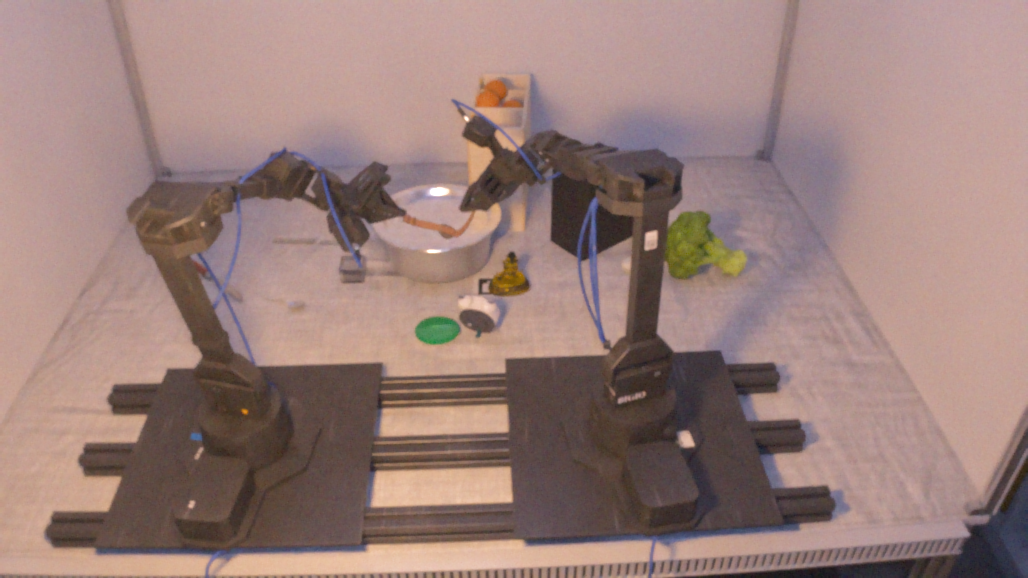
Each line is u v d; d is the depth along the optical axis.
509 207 1.802
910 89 1.393
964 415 1.259
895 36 1.434
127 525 1.116
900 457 1.283
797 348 1.505
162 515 1.132
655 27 1.926
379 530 1.133
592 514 1.142
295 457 1.215
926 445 1.303
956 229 1.269
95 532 1.113
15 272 1.402
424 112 2.024
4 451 1.285
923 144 1.359
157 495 1.162
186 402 1.322
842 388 1.416
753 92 2.036
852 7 1.601
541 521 1.133
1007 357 1.142
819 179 1.817
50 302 1.524
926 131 1.347
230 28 1.868
